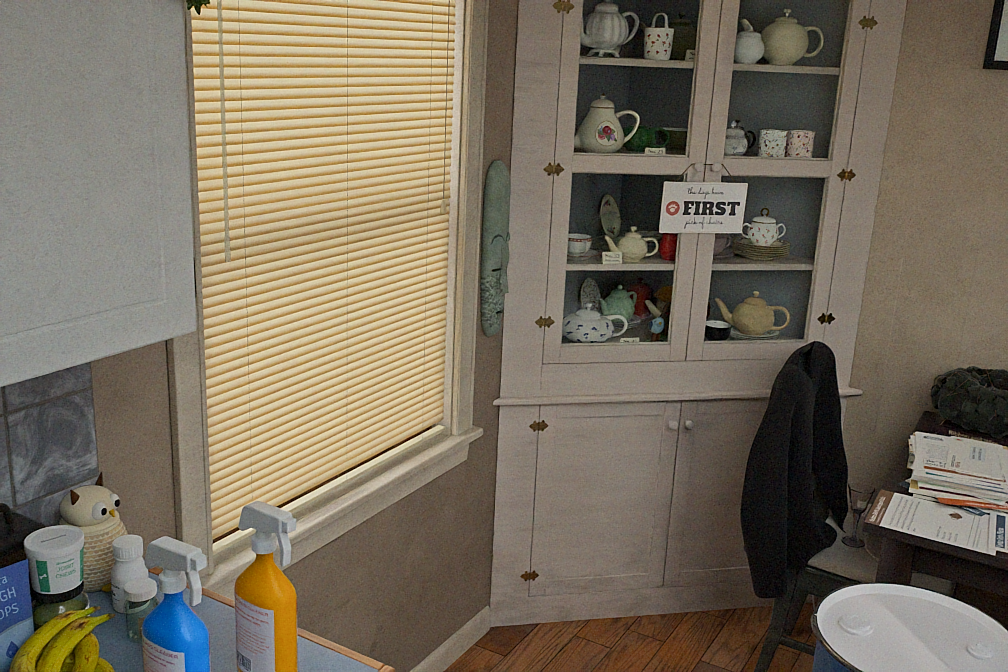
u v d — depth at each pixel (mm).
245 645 1416
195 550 1269
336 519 2323
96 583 1626
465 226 2624
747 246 3097
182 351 1857
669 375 3091
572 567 3226
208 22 1816
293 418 2217
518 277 2903
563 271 2925
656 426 3142
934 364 3085
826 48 3034
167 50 1328
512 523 3128
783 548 2746
